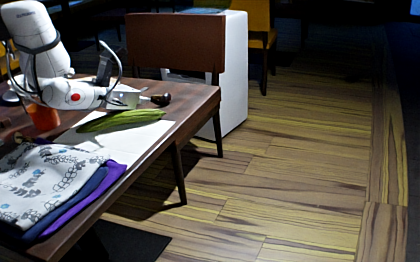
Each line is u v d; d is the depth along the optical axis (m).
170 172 1.759
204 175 1.732
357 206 1.497
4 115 0.908
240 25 1.680
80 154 0.665
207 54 1.468
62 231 0.544
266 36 2.139
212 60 1.478
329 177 1.680
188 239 1.382
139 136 0.787
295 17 3.141
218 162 1.817
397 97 2.401
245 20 1.699
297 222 1.439
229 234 1.399
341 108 2.268
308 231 1.391
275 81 2.652
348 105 2.302
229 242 1.362
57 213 0.549
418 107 2.268
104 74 0.758
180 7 5.323
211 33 1.407
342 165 1.756
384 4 4.480
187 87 0.998
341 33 3.849
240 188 1.641
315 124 2.104
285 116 2.194
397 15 4.528
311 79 2.677
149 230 1.428
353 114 2.197
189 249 1.336
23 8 0.554
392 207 1.473
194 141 1.988
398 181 1.623
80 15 4.135
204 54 1.472
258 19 2.038
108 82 0.777
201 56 1.482
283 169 1.750
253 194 1.602
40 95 0.703
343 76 2.727
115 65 3.083
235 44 1.712
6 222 0.531
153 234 1.395
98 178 0.626
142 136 0.786
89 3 4.164
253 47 2.229
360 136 1.977
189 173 1.748
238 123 2.074
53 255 0.502
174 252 1.324
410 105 2.294
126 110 0.894
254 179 1.693
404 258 1.217
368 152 1.841
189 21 1.405
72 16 4.010
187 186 1.665
